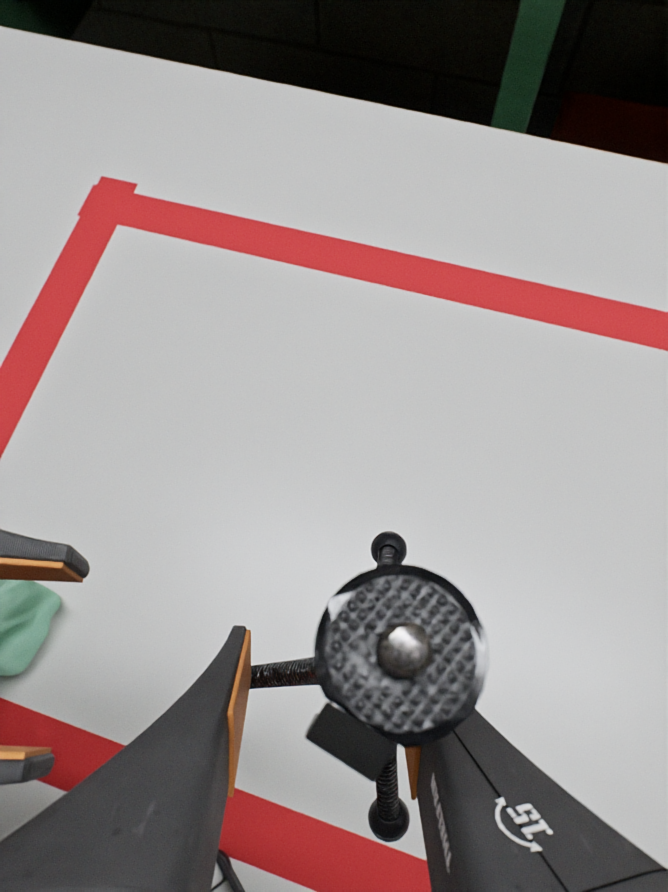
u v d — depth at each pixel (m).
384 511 0.452
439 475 0.461
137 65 0.612
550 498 0.453
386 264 0.525
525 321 0.504
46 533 0.452
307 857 0.379
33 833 0.092
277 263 0.528
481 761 0.112
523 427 0.473
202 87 0.600
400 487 0.458
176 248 0.536
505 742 0.117
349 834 0.382
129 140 0.579
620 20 1.113
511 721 0.403
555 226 0.536
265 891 0.373
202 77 0.605
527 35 0.614
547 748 0.397
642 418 0.473
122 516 0.455
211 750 0.113
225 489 0.460
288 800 0.390
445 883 0.102
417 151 0.567
